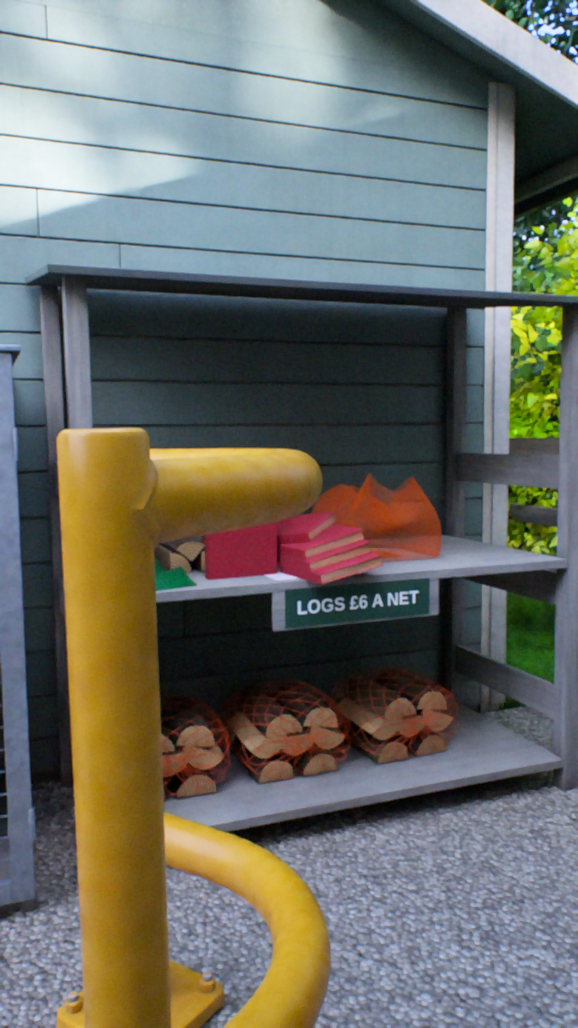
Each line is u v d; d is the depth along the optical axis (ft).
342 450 9.230
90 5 7.860
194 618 8.773
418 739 8.089
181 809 6.972
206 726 7.191
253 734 7.619
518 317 14.249
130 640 2.303
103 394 8.219
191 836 4.509
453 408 9.469
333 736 7.665
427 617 9.830
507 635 13.774
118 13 7.957
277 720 7.442
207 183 8.408
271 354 8.829
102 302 8.137
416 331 9.433
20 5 7.642
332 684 9.447
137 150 8.147
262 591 6.661
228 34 8.356
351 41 8.837
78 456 2.233
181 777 7.259
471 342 9.710
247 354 8.731
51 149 7.842
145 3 8.039
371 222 9.109
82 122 7.922
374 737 7.806
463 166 9.459
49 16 7.736
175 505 2.422
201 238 8.438
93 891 2.372
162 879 2.456
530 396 13.408
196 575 7.096
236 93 8.440
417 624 9.788
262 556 7.018
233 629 8.945
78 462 2.235
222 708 8.982
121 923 2.367
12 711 5.833
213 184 8.431
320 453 9.135
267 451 3.780
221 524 2.662
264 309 8.749
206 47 8.285
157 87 8.151
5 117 7.675
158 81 8.150
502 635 10.218
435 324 9.514
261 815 6.843
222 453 4.096
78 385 5.993
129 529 2.276
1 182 7.709
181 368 8.487
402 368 9.417
